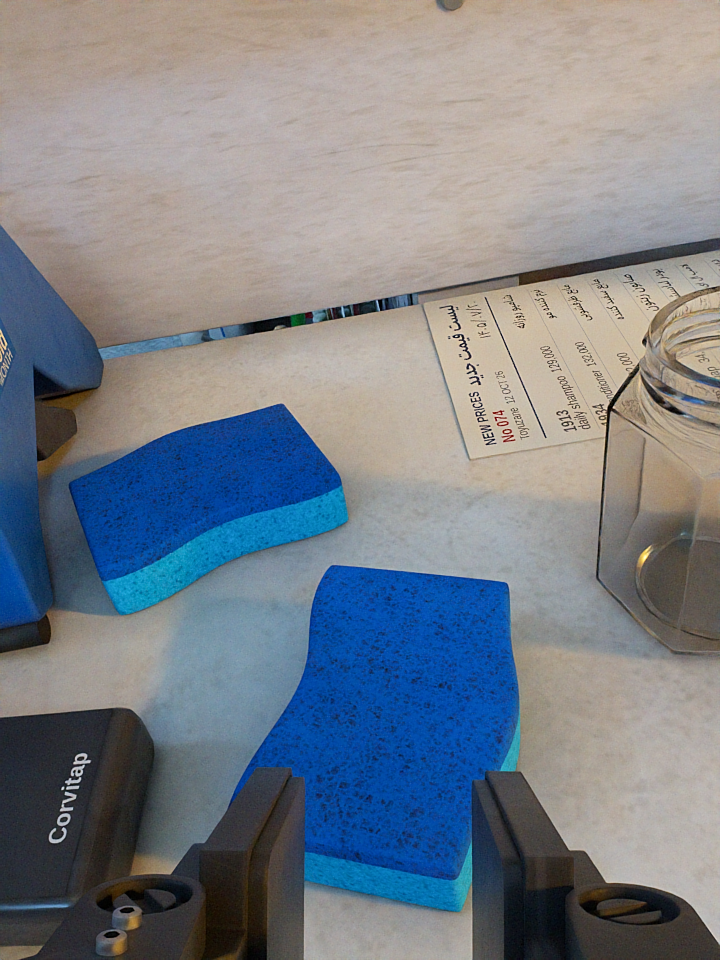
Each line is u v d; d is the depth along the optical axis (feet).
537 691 0.903
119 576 1.027
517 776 0.394
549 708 0.885
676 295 1.465
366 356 1.468
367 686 0.829
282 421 1.197
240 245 1.489
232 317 1.577
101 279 1.504
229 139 1.372
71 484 1.155
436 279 1.569
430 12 1.279
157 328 1.577
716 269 1.513
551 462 1.183
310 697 0.830
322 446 1.288
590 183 1.480
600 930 0.246
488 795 0.377
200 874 0.290
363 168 1.424
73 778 0.799
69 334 1.377
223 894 0.290
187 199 1.428
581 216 1.518
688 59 1.357
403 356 1.450
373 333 1.524
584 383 1.309
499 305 1.528
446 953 0.720
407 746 0.773
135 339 1.587
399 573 0.939
